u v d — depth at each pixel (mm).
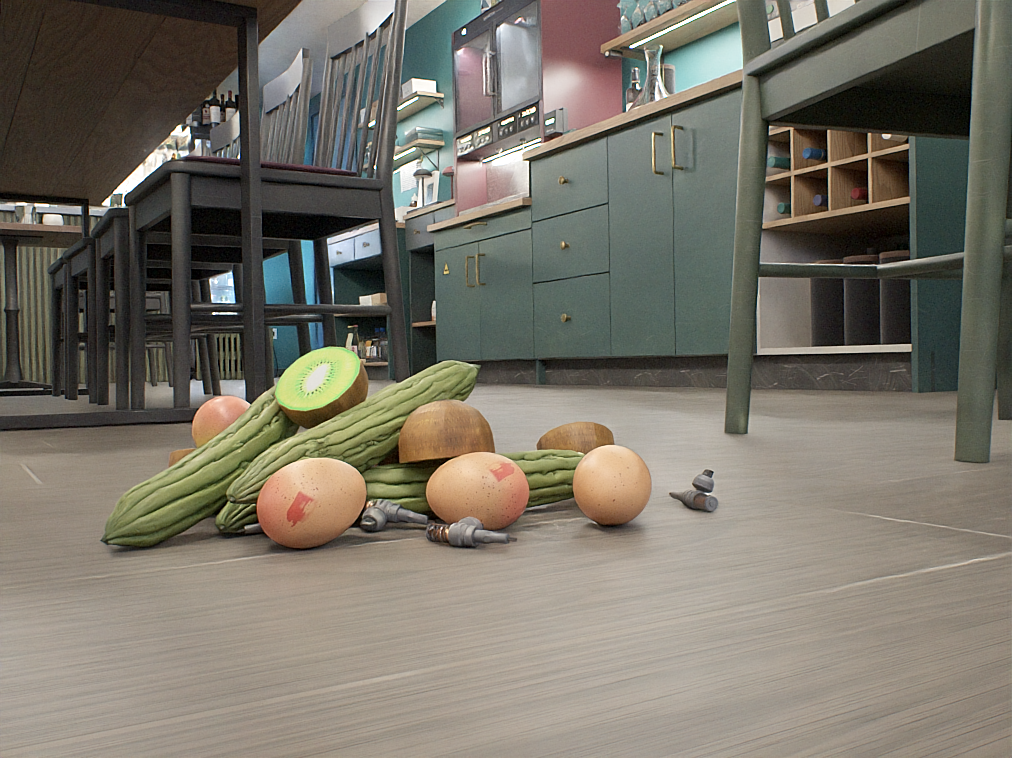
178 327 1674
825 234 2913
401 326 1905
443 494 516
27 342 6347
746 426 1165
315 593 389
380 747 231
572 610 355
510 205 3858
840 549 458
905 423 1290
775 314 2806
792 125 1194
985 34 819
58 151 2741
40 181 3171
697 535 501
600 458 525
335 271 6186
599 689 269
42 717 255
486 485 512
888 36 952
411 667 292
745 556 446
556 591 385
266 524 471
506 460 527
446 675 284
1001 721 240
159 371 6775
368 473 559
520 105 3997
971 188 823
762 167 1165
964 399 818
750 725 241
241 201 1714
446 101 5581
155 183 1766
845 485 684
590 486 516
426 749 230
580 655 301
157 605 374
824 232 2868
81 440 1258
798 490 663
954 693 261
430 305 5421
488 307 4091
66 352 3070
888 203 2391
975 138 822
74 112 2330
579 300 3514
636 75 3710
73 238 4537
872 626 327
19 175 3067
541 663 293
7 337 4466
